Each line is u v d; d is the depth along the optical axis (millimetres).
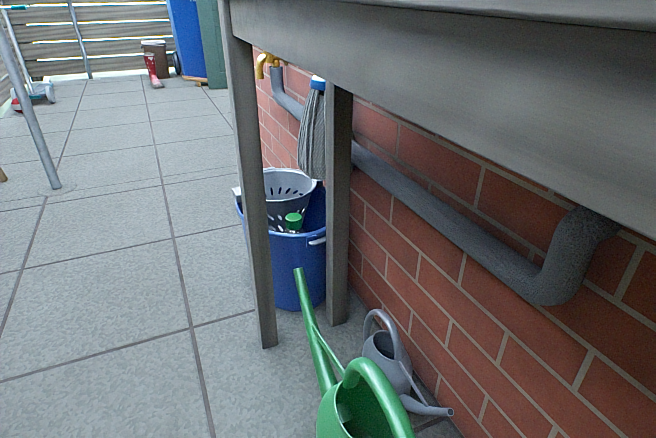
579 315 490
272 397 855
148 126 2447
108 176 1823
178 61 3662
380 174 763
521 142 168
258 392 866
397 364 783
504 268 516
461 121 199
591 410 502
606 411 483
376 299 1021
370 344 830
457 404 777
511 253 523
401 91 240
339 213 864
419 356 876
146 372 910
